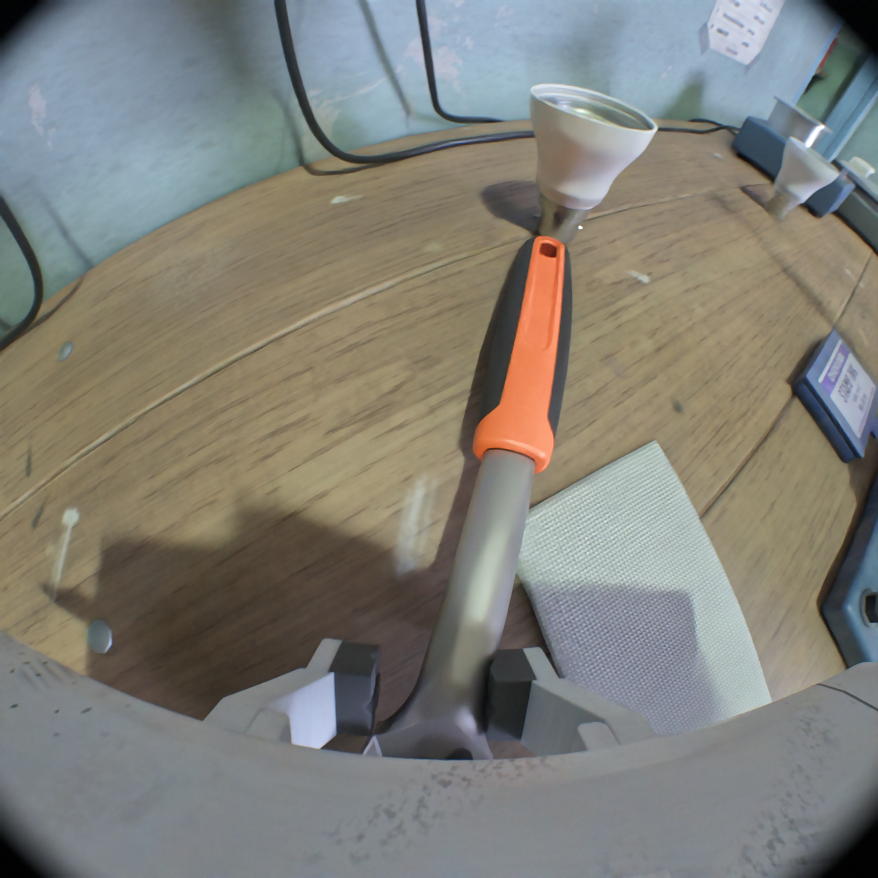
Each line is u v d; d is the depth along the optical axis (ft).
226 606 0.332
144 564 0.342
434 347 0.469
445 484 0.395
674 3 0.589
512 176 0.673
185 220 0.609
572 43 0.681
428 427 0.422
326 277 0.522
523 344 0.376
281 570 0.352
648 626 0.327
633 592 0.343
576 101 0.417
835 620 0.294
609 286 0.535
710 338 0.504
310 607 0.338
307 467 0.398
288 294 0.507
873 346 0.560
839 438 0.409
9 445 0.392
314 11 0.419
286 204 0.614
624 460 0.403
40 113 0.290
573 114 0.333
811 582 0.340
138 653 0.300
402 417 0.426
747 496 0.393
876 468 0.414
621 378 0.460
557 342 0.385
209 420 0.419
